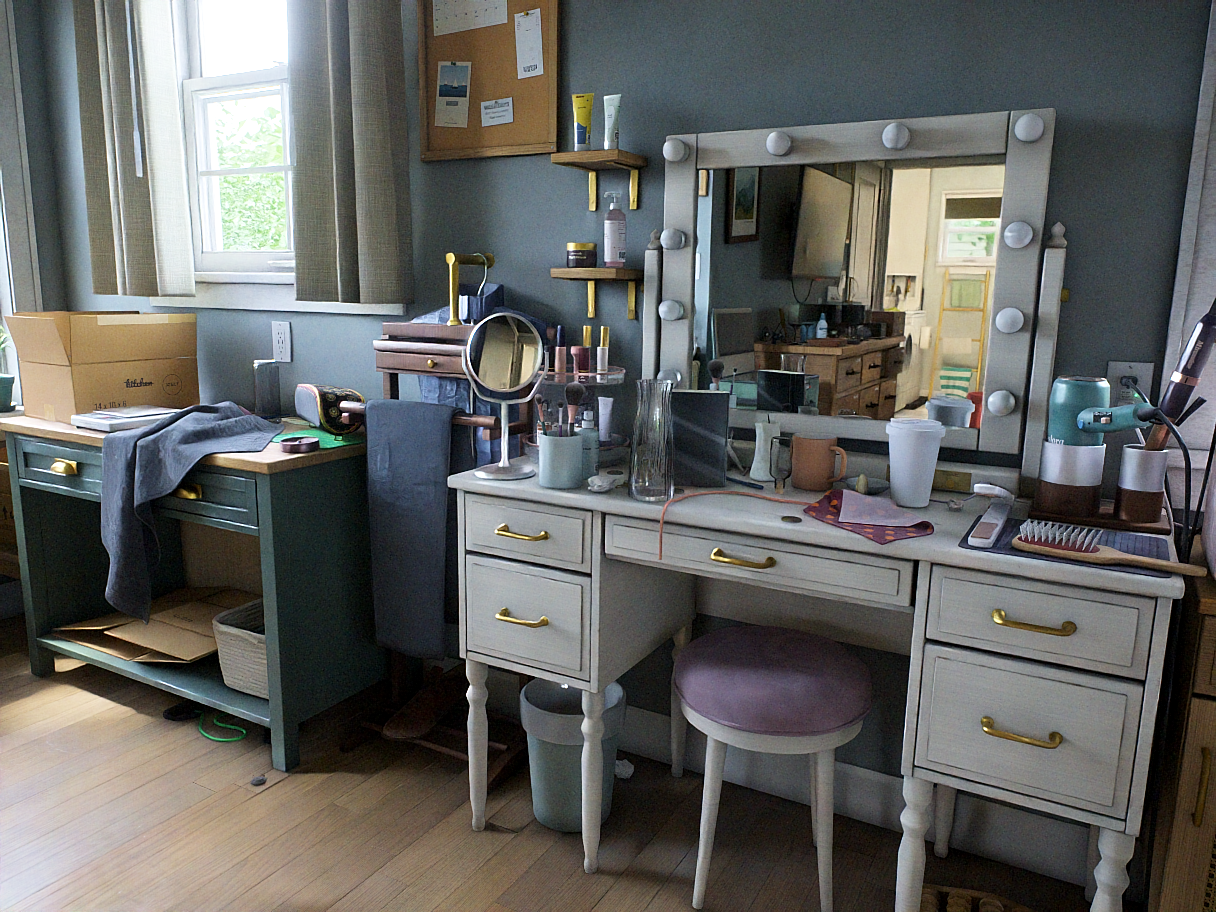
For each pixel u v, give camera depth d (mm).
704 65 1853
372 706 2411
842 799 1941
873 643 1832
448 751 2071
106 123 2614
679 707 2045
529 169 2095
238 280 2581
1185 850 1278
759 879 1731
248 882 1696
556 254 2095
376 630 2095
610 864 1768
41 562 2519
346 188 2228
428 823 1892
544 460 1618
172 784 2022
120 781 2030
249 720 2113
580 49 1984
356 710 2387
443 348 1995
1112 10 1500
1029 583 1254
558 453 1603
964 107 1631
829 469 1636
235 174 2695
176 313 2792
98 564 2666
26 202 2905
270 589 2002
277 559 1988
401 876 1721
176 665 2362
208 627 2462
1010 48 1581
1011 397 1569
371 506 2040
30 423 2369
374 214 2198
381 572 2046
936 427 1489
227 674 2215
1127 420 1285
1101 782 1246
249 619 2338
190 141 2753
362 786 2027
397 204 2146
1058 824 1739
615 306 2041
